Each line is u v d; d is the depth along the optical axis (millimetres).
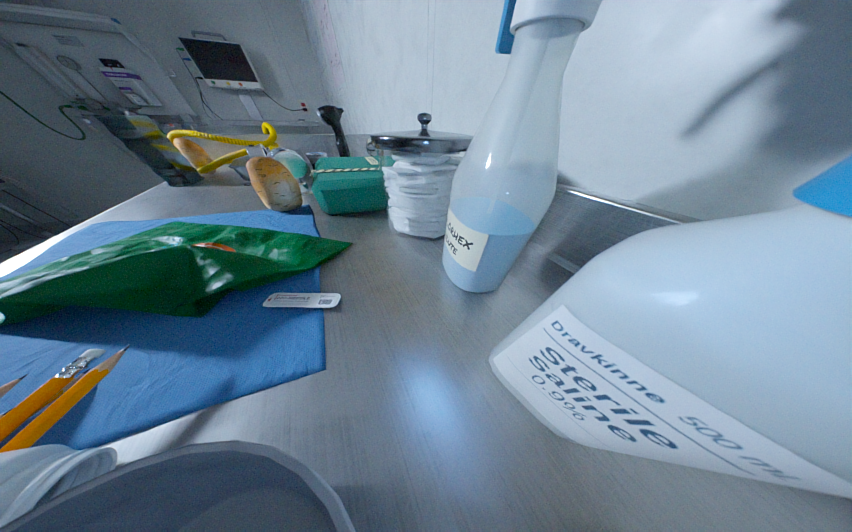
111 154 1550
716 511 92
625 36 153
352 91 892
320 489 63
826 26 97
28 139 1369
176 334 158
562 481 98
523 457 105
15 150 1384
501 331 167
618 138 177
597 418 75
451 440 110
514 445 109
